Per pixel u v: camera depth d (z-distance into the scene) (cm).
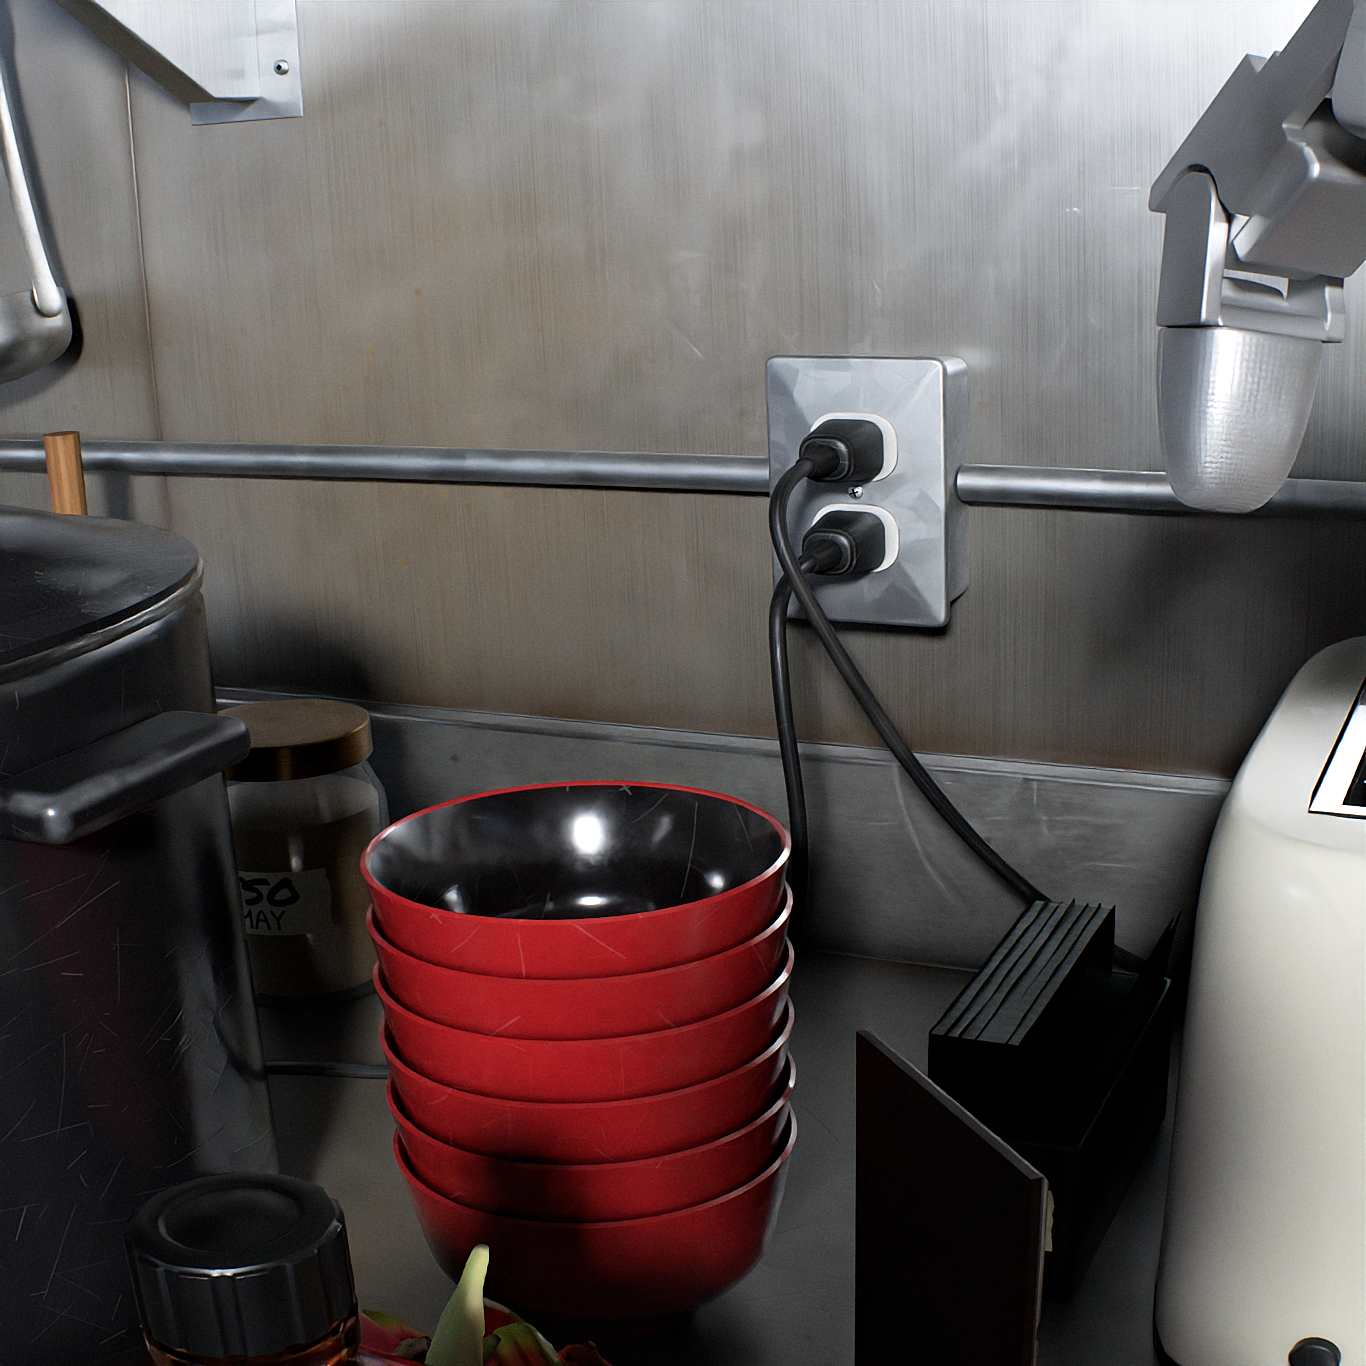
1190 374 30.7
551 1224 53.2
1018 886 73.8
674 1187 53.4
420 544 90.1
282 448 89.6
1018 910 82.2
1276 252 29.5
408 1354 40.2
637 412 83.7
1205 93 70.1
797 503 77.3
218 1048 57.4
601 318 82.9
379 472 87.6
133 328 92.9
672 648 86.6
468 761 91.1
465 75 81.9
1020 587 79.3
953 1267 39.7
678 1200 53.7
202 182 88.8
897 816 83.1
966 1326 39.5
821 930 86.4
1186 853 78.4
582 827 61.1
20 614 49.7
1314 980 47.3
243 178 87.9
